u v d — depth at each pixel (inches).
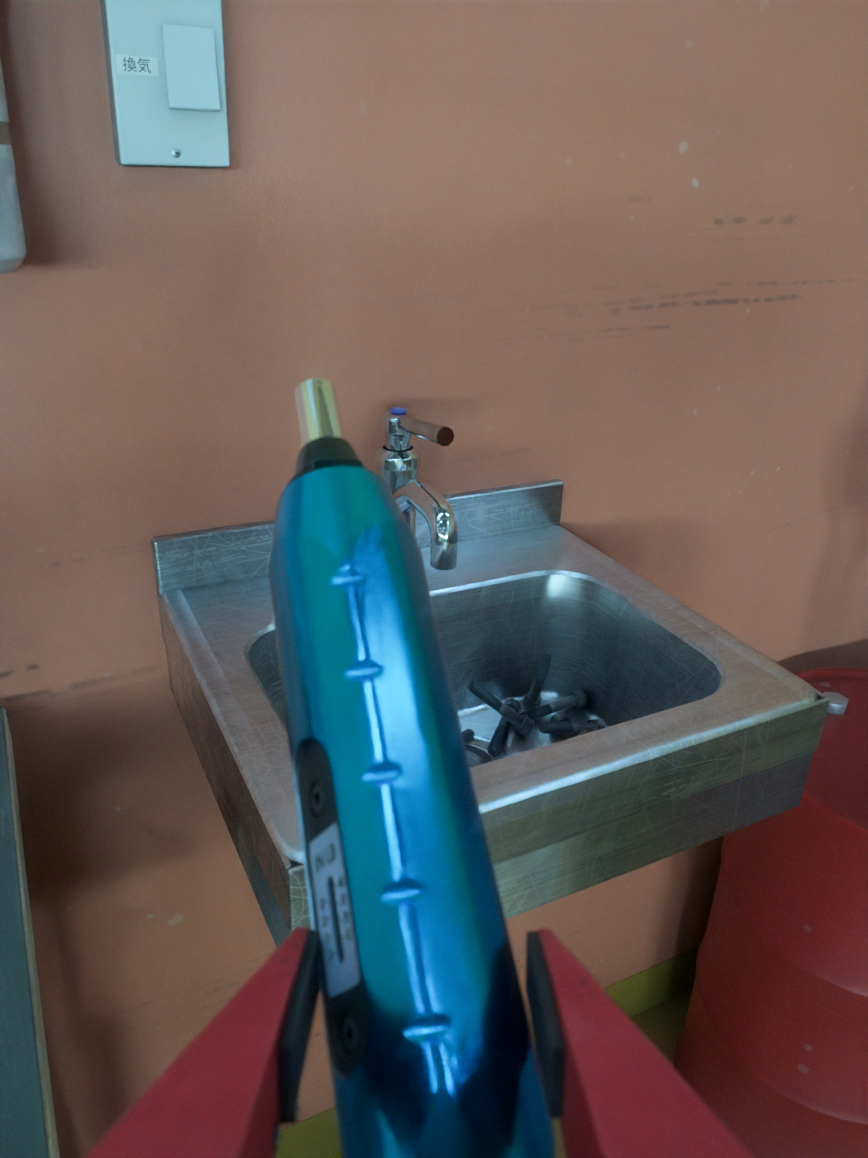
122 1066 36.70
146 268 25.19
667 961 53.36
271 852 19.07
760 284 35.83
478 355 31.21
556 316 32.03
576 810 21.33
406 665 6.41
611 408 34.83
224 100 23.48
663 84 30.32
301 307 27.68
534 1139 5.03
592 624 31.45
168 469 27.77
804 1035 39.44
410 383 30.43
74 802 30.83
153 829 32.77
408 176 27.58
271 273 26.85
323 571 6.74
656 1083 4.28
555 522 35.29
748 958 41.18
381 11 25.31
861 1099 39.39
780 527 42.32
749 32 31.04
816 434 40.91
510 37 27.30
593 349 33.34
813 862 36.65
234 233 25.90
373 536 6.96
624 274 32.65
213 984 37.20
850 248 37.32
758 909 40.06
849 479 43.30
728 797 24.27
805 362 38.75
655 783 22.35
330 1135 44.99
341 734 6.09
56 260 24.06
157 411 26.91
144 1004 35.91
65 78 22.50
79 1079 35.90
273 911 20.43
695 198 32.76
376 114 26.40
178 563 28.72
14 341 24.37
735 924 42.00
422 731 6.16
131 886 33.33
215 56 22.80
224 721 22.44
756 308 36.23
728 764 23.51
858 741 40.46
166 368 26.53
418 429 26.88
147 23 21.99
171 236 25.16
